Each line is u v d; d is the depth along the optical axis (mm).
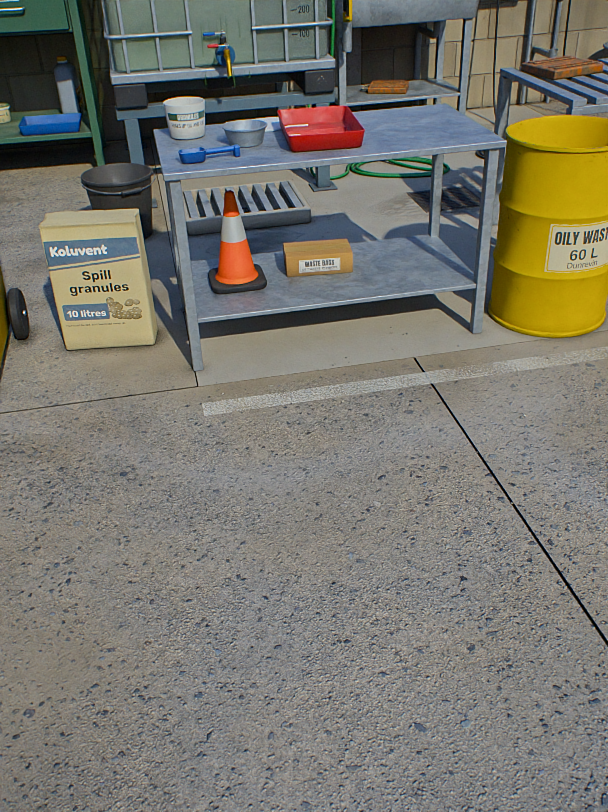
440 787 1340
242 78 4166
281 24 3551
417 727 1434
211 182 4152
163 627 1648
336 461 2101
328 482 2028
